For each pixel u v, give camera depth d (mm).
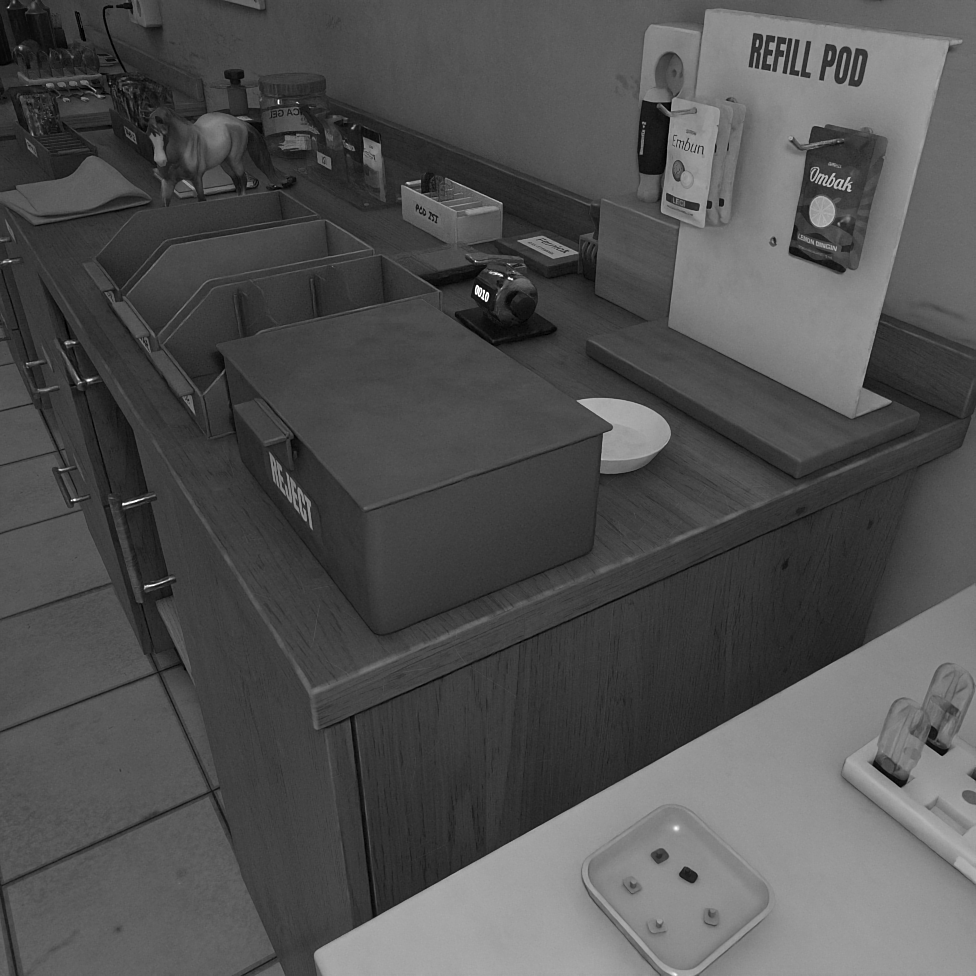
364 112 1420
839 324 645
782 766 466
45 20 2589
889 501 735
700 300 757
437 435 492
